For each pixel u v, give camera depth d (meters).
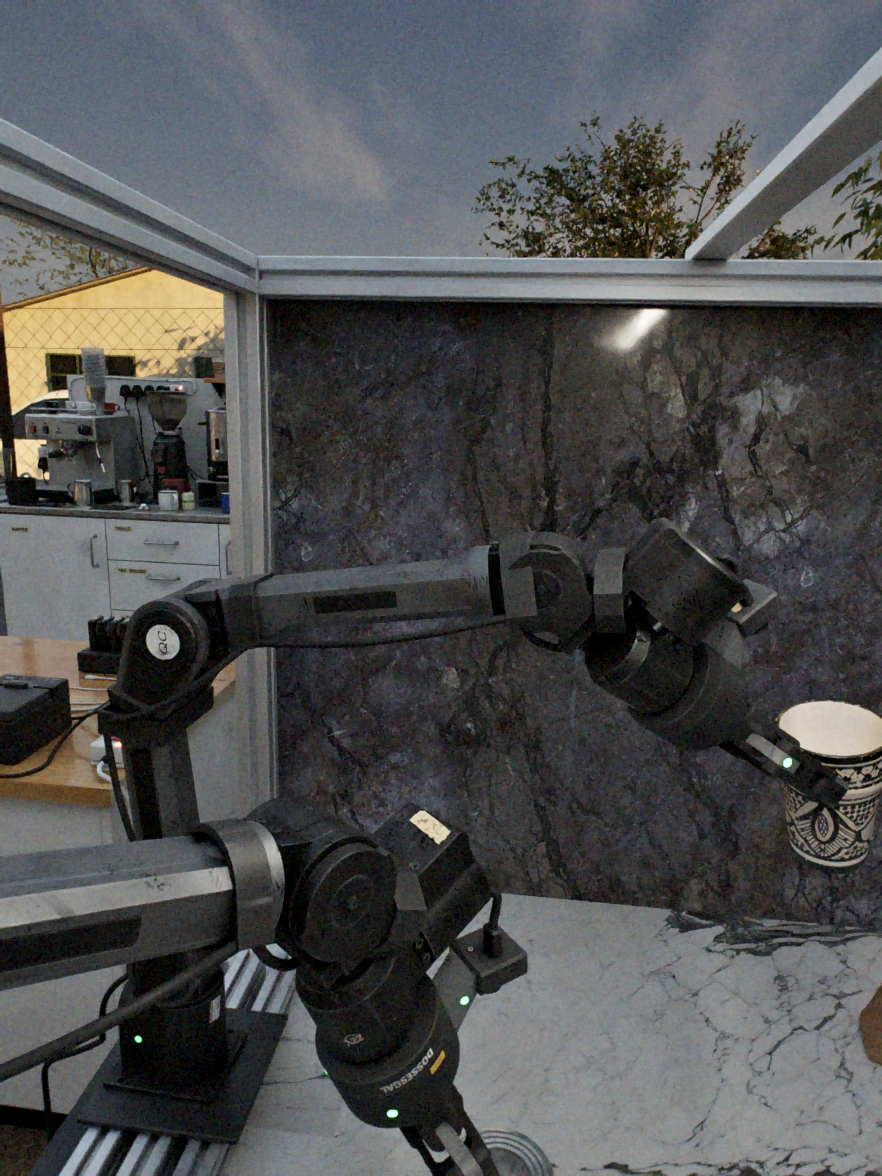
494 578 0.547
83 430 3.465
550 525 0.921
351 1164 0.663
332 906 0.372
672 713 0.552
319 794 1.036
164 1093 0.677
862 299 0.793
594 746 0.976
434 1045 0.440
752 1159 0.677
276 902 0.358
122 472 3.737
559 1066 0.767
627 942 0.948
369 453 0.927
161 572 3.385
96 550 3.399
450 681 0.979
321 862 0.372
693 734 0.557
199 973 0.324
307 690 1.005
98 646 1.833
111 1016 0.297
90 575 3.429
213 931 0.341
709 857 0.991
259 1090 0.731
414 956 0.438
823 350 0.844
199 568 3.359
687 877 1.001
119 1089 0.684
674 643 0.530
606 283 0.826
